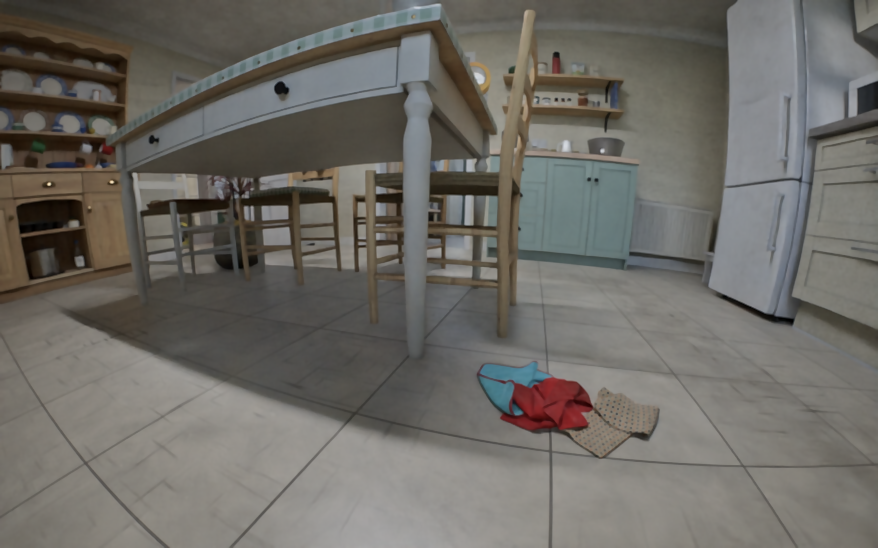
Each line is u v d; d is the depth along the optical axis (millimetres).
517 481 375
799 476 302
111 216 1681
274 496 323
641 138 2371
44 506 200
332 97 590
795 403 482
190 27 1850
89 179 1451
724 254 1451
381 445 437
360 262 2167
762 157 1061
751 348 794
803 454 340
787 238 961
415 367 683
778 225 996
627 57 2158
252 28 2136
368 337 840
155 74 1951
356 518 310
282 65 574
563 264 2417
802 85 738
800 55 695
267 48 2557
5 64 756
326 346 770
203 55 2338
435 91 571
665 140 2308
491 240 2515
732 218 1363
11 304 997
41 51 957
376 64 542
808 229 870
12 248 1022
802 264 913
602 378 643
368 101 597
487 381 600
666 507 309
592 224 2257
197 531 252
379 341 816
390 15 460
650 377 641
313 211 3501
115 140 786
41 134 1128
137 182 1197
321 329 883
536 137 2640
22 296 1131
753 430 423
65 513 206
